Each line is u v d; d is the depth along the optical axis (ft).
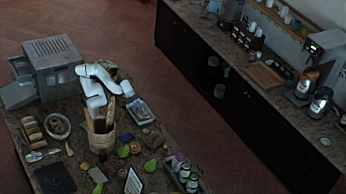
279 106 13.605
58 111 11.999
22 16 20.796
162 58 19.852
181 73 19.193
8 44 18.951
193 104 17.706
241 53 15.610
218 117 17.324
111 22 21.560
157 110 17.108
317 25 13.808
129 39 20.642
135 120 11.961
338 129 13.175
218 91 17.305
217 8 17.455
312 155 12.827
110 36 20.599
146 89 17.995
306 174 13.515
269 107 14.095
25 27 20.131
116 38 20.544
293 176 14.140
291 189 14.448
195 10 17.534
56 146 11.031
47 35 19.901
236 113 15.980
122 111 12.377
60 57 11.168
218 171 15.161
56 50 11.371
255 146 15.543
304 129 12.944
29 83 11.368
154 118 12.351
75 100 12.439
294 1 14.386
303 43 13.558
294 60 15.222
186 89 18.384
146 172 10.818
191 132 16.446
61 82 11.390
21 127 11.164
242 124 15.844
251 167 15.533
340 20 12.984
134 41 20.575
